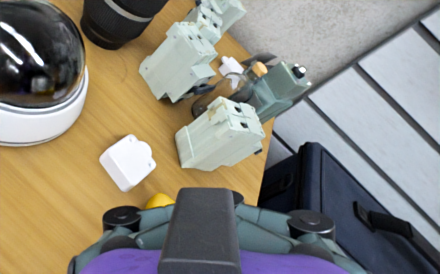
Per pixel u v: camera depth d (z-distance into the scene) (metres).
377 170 0.608
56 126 0.244
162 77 0.355
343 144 0.602
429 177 0.566
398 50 0.498
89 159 0.267
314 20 0.550
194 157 0.311
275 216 0.117
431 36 0.481
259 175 0.398
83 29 0.355
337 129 0.603
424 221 0.606
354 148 0.607
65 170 0.248
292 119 0.621
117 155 0.265
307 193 0.440
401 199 0.605
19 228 0.206
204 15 0.389
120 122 0.312
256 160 0.414
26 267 0.196
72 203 0.236
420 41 0.482
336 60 0.565
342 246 0.398
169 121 0.357
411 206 0.609
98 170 0.266
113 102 0.323
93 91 0.315
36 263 0.200
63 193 0.237
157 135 0.332
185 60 0.331
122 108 0.325
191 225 0.064
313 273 0.078
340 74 0.552
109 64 0.353
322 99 0.580
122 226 0.118
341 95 0.564
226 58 0.509
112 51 0.370
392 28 0.510
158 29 0.463
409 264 0.474
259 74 0.338
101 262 0.090
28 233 0.207
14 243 0.199
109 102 0.319
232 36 0.621
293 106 0.610
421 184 0.577
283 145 0.663
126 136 0.285
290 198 0.462
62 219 0.225
